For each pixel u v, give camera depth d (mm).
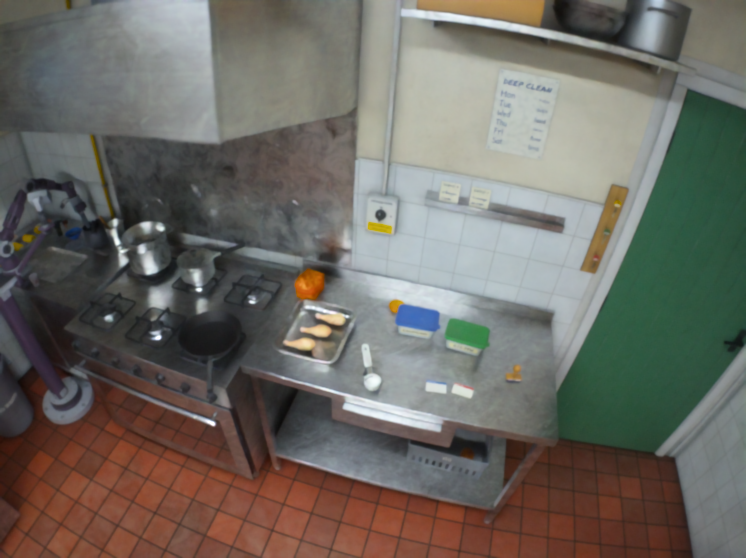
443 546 1832
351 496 2030
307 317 1780
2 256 1657
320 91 1133
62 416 2111
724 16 977
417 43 1334
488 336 1652
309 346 1605
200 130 716
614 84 1232
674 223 1446
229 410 1568
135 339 1619
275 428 2104
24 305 1938
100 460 1993
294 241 1962
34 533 1577
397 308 1826
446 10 1004
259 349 1616
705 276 1525
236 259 2048
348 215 1806
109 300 1792
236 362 1580
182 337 1567
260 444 1925
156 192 2001
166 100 694
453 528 1910
